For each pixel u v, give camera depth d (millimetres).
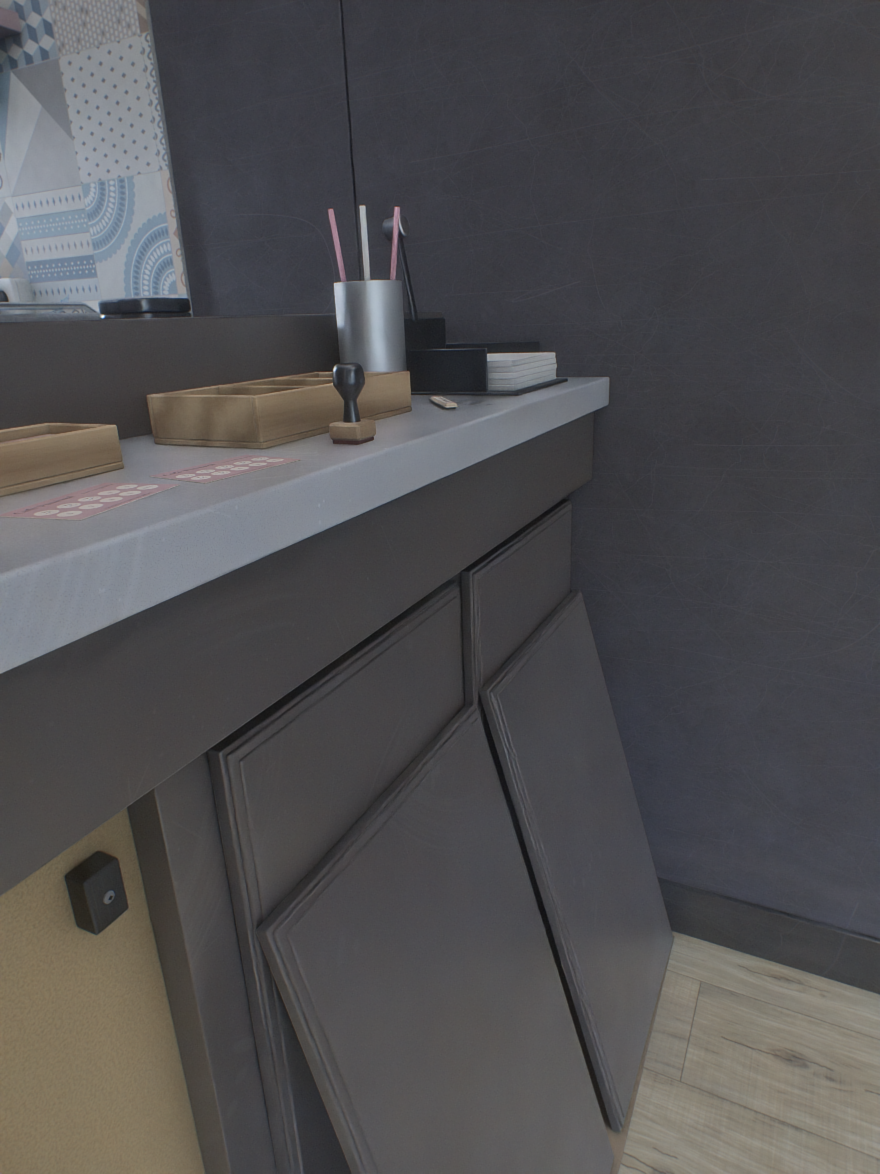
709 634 1144
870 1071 1076
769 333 980
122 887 469
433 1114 661
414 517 651
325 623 549
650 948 1191
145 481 475
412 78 1079
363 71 1107
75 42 1303
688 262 996
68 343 605
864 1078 1067
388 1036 626
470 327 1159
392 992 639
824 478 1006
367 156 1145
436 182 1111
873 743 1087
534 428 830
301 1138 638
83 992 475
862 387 953
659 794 1271
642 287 1031
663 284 1018
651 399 1073
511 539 943
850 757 1108
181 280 1363
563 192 1038
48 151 1405
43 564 317
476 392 906
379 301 816
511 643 961
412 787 711
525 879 871
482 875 791
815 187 909
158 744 416
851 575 1029
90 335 622
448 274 1147
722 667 1151
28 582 312
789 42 877
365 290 810
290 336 849
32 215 1474
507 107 1035
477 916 771
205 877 519
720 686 1162
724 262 978
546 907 936
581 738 1079
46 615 321
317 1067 564
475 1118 715
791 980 1226
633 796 1230
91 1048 486
